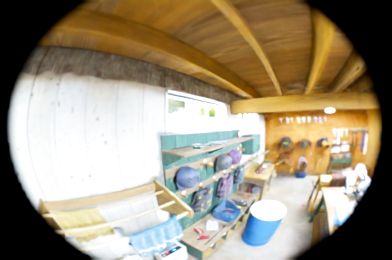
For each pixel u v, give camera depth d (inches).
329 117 93.50
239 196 74.21
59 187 14.92
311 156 108.77
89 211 15.48
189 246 32.28
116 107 28.64
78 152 20.75
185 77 47.36
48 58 11.99
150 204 33.41
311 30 12.09
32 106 11.56
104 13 9.84
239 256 28.15
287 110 52.53
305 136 116.00
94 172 22.82
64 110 18.38
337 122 85.85
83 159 21.48
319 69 20.28
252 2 10.05
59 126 17.49
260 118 134.66
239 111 70.66
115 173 27.20
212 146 44.92
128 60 29.74
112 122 27.82
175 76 43.51
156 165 37.01
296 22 11.76
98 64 23.35
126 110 30.73
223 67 38.66
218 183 62.61
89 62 21.33
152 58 32.57
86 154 22.24
